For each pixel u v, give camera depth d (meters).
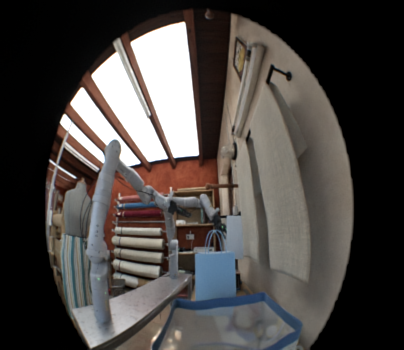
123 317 0.374
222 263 0.486
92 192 2.753
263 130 0.326
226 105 1.169
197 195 2.408
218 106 1.396
